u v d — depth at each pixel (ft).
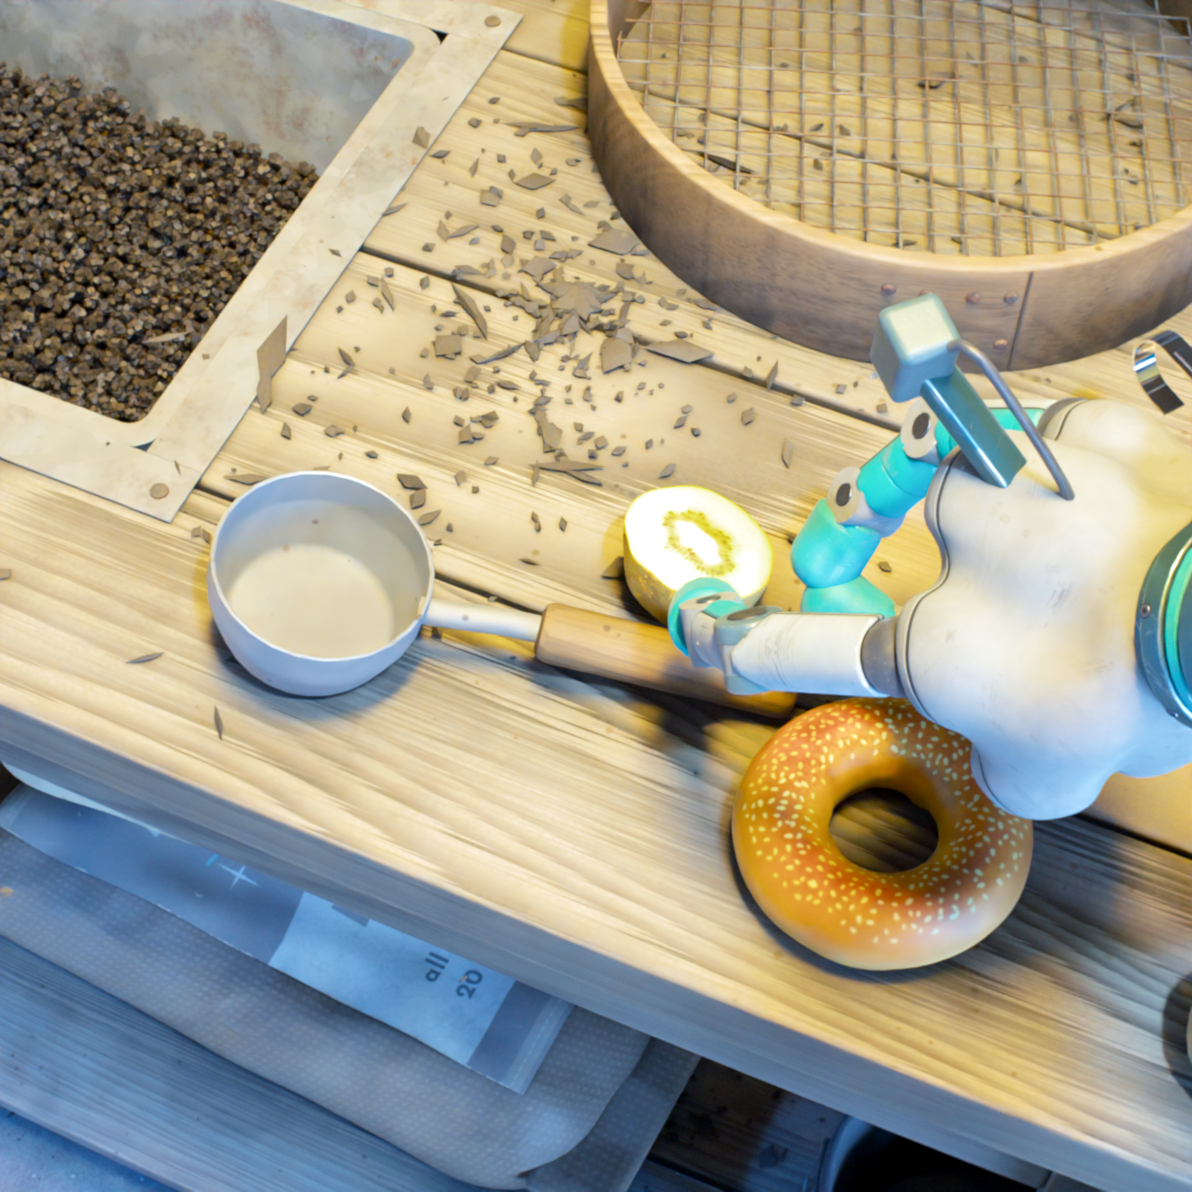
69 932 4.646
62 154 3.534
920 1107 2.440
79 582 2.756
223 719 2.642
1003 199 3.148
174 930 4.574
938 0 3.334
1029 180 3.166
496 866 2.530
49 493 2.837
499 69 3.294
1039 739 1.962
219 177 3.526
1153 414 2.912
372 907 2.898
